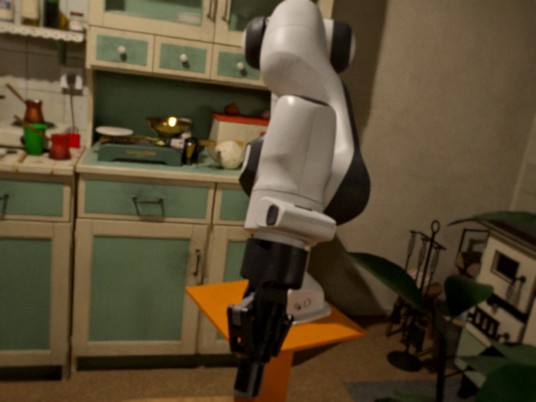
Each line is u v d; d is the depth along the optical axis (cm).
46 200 171.7
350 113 76.0
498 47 256.3
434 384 225.2
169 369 210.9
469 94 260.0
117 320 197.1
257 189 58.4
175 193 187.1
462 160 270.2
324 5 198.3
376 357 241.2
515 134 273.3
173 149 190.2
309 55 77.7
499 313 190.8
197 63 193.1
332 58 93.9
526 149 276.9
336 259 269.4
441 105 258.0
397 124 255.3
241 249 200.8
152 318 200.3
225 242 197.6
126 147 185.0
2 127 184.7
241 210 195.1
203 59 193.2
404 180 265.4
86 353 197.5
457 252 286.5
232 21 221.6
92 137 210.7
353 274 274.5
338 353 240.3
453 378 231.9
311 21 81.7
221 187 190.8
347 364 232.1
